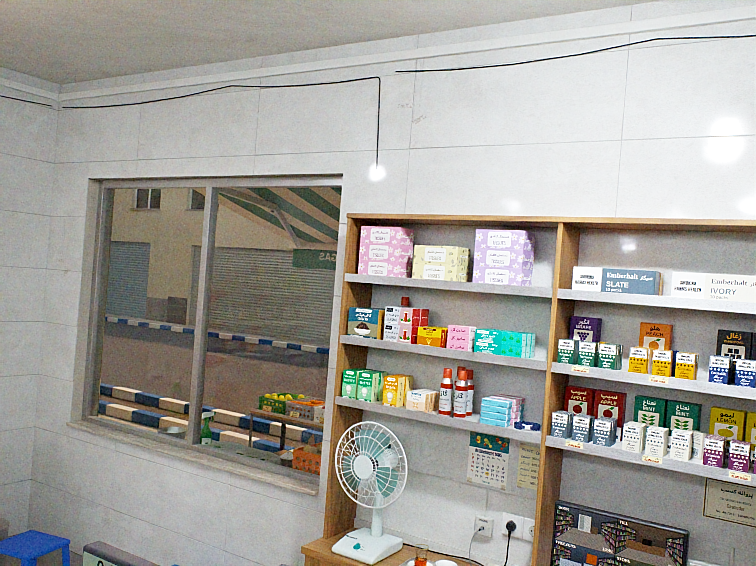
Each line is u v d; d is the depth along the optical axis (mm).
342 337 3026
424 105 3106
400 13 2907
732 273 2421
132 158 4141
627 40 2650
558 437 2530
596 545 2397
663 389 2526
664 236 2543
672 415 2454
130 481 4046
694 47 2524
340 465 2935
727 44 2467
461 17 2899
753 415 2318
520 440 2802
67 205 4459
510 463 2821
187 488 3801
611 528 2372
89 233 4395
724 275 2275
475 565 2871
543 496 2553
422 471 3031
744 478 2192
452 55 3041
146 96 4095
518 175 2861
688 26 2526
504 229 2871
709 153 2485
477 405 2906
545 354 2761
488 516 2876
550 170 2790
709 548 2439
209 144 3808
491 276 2705
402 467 3084
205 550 3712
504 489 2831
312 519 3348
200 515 3742
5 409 4387
